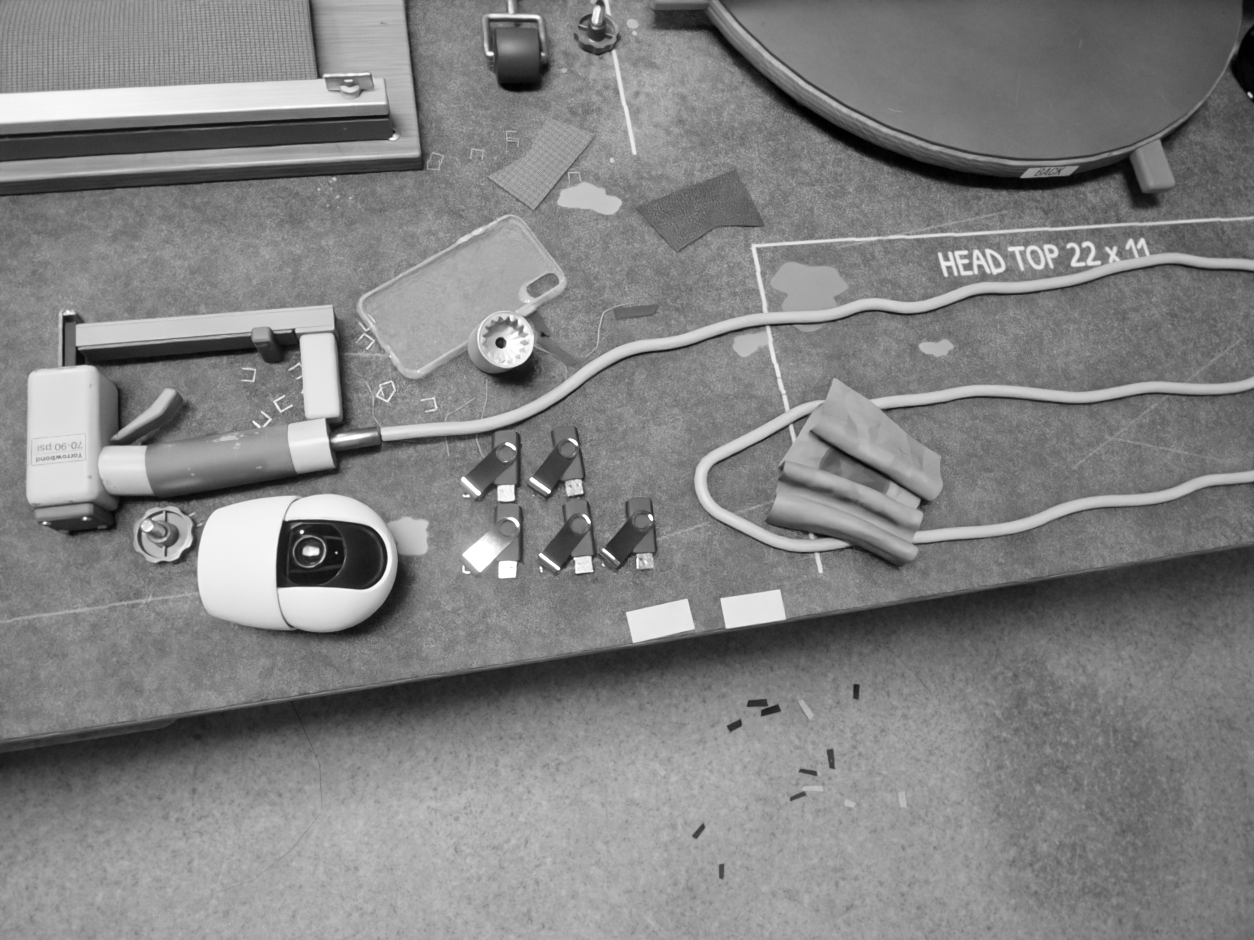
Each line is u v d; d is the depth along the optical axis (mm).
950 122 706
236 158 632
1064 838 1470
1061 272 738
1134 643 1589
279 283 631
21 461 571
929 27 732
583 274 670
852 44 714
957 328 707
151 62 613
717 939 1346
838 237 714
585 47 721
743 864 1382
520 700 1401
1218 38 782
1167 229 769
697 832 1384
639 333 663
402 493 603
